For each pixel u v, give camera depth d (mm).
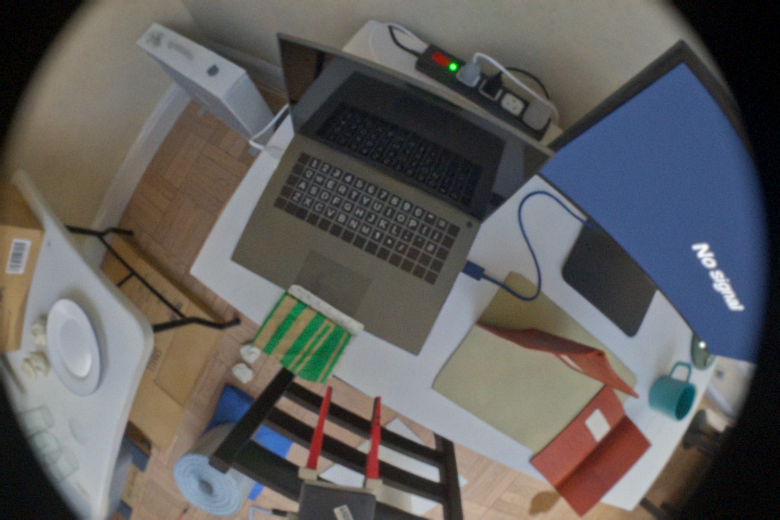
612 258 524
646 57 307
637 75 188
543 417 524
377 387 531
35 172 692
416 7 522
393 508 457
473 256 538
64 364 502
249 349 1219
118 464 967
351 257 525
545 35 415
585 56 398
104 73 773
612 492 520
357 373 532
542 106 484
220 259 538
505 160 363
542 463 514
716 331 350
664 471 1236
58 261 538
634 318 520
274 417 546
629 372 526
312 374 532
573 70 446
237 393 1220
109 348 532
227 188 1288
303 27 782
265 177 542
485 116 317
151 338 565
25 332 531
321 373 529
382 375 532
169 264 1278
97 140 931
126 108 986
